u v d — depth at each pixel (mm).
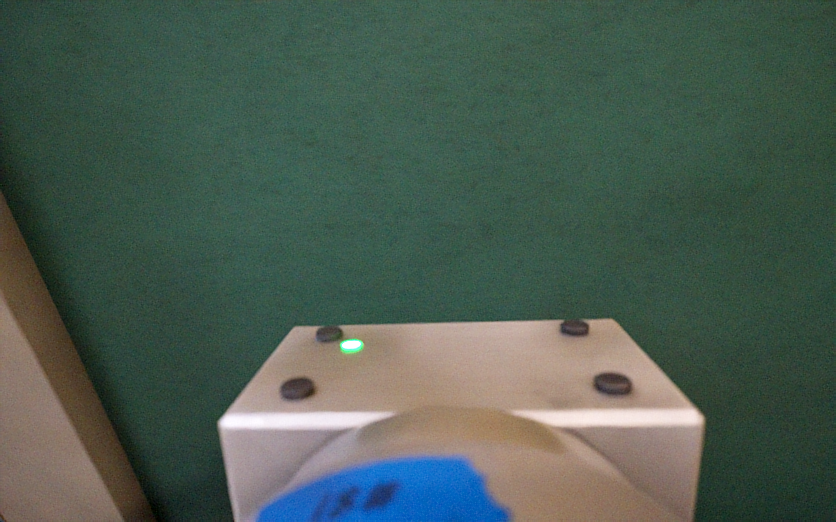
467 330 114
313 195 531
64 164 520
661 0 419
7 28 446
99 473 739
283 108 480
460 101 471
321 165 512
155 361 681
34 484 757
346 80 463
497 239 555
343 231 555
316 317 628
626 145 490
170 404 731
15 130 500
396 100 472
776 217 529
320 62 455
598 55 444
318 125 488
